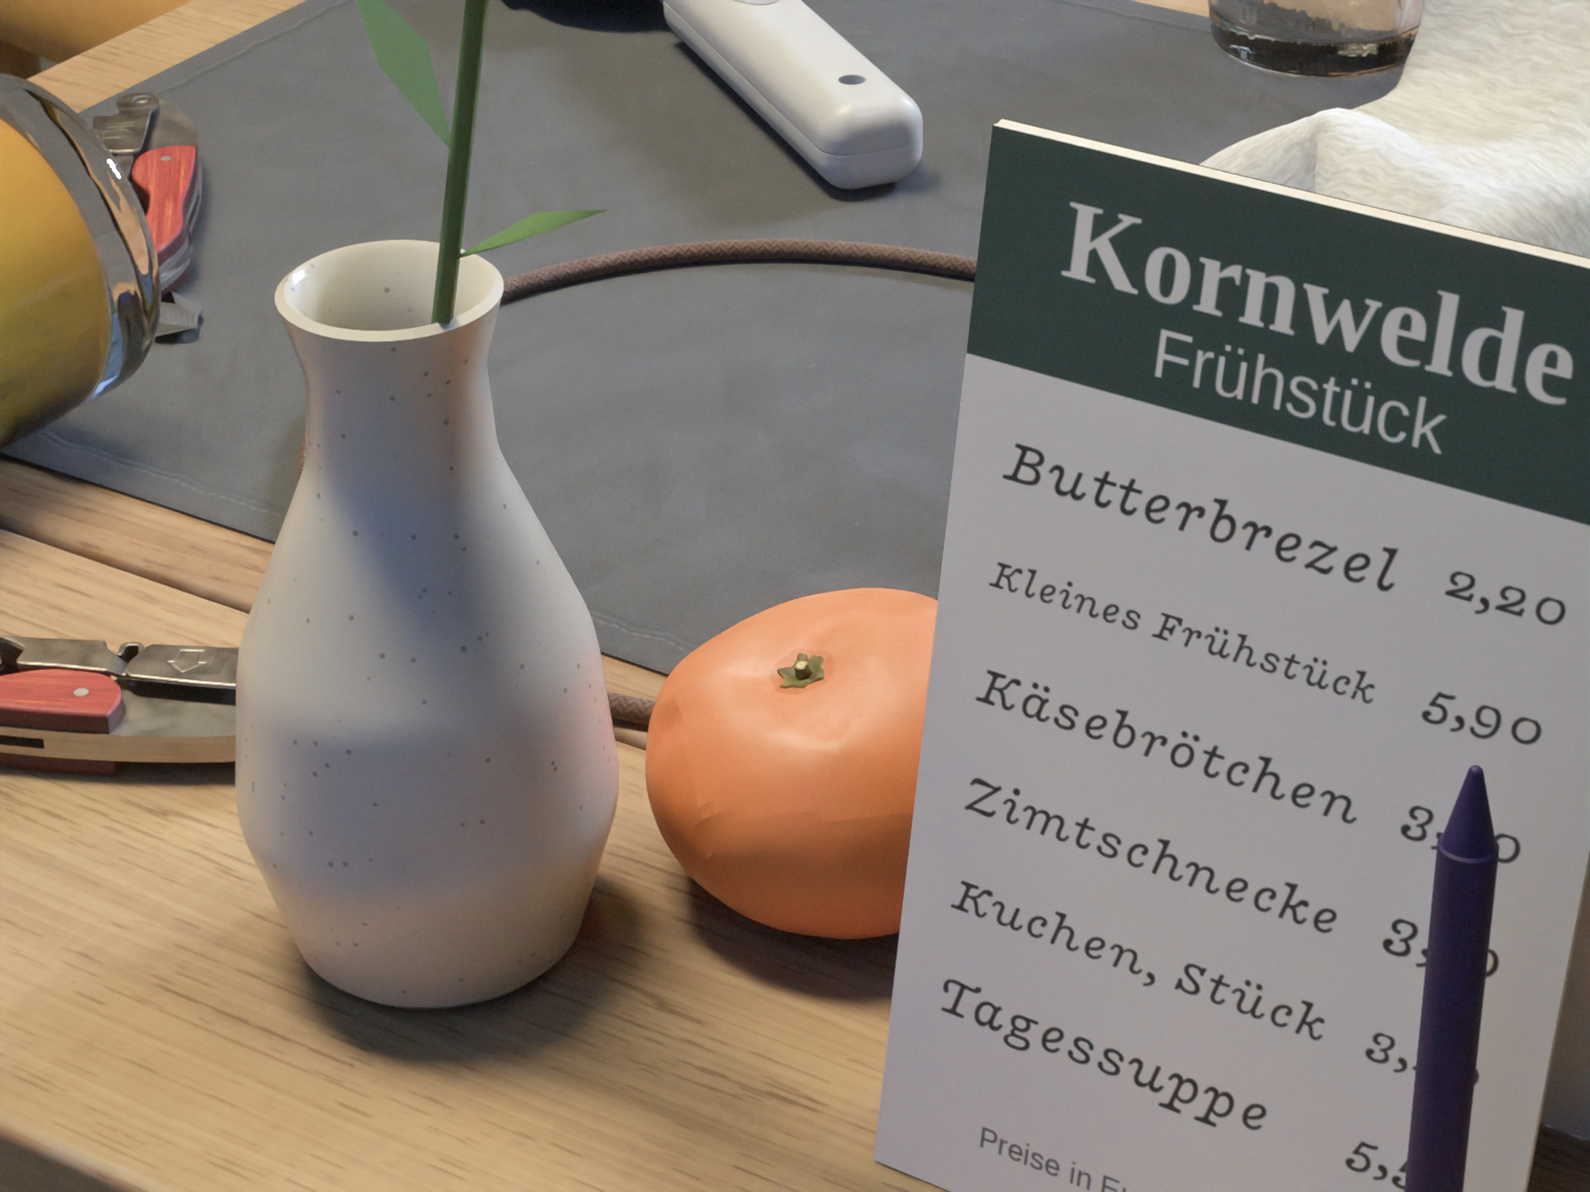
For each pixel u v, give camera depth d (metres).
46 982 0.611
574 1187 0.563
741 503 0.752
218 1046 0.595
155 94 0.953
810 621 0.619
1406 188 0.788
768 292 0.842
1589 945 0.541
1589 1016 0.551
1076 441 0.511
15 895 0.634
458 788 0.570
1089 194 0.499
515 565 0.571
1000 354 0.514
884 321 0.827
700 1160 0.568
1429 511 0.483
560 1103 0.581
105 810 0.657
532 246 0.866
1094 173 0.498
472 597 0.565
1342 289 0.482
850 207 0.883
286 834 0.581
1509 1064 0.499
